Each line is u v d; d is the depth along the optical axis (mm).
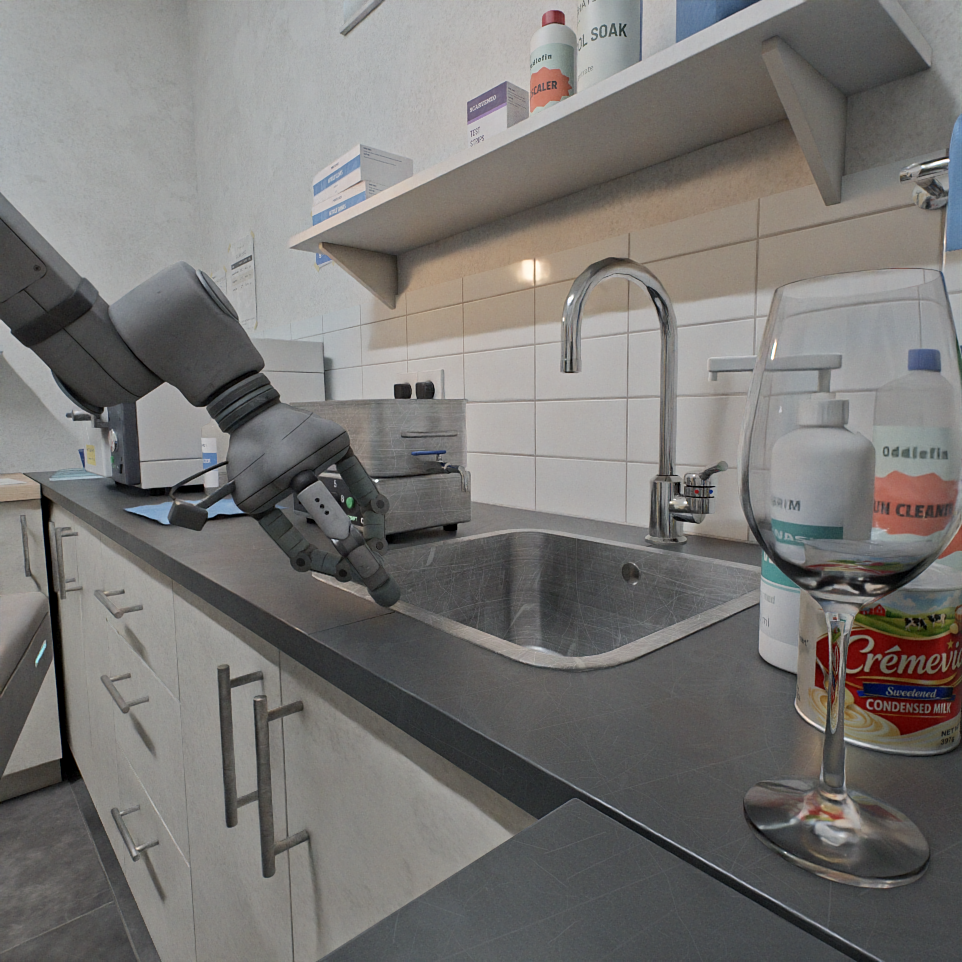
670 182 905
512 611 935
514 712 374
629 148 861
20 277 461
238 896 762
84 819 1685
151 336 506
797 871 243
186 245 2361
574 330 689
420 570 823
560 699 390
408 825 454
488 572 903
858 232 722
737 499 856
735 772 310
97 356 504
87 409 527
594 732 350
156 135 2269
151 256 2285
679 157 891
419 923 220
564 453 1084
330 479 933
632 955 206
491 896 232
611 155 884
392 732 461
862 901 228
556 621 914
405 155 1376
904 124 689
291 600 606
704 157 863
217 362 524
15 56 1990
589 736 346
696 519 813
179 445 1424
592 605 864
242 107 2008
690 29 665
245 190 2040
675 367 826
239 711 708
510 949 209
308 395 1623
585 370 1036
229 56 2054
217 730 774
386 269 1411
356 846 518
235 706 717
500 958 206
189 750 877
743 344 833
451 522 934
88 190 2144
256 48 1897
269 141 1879
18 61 1996
